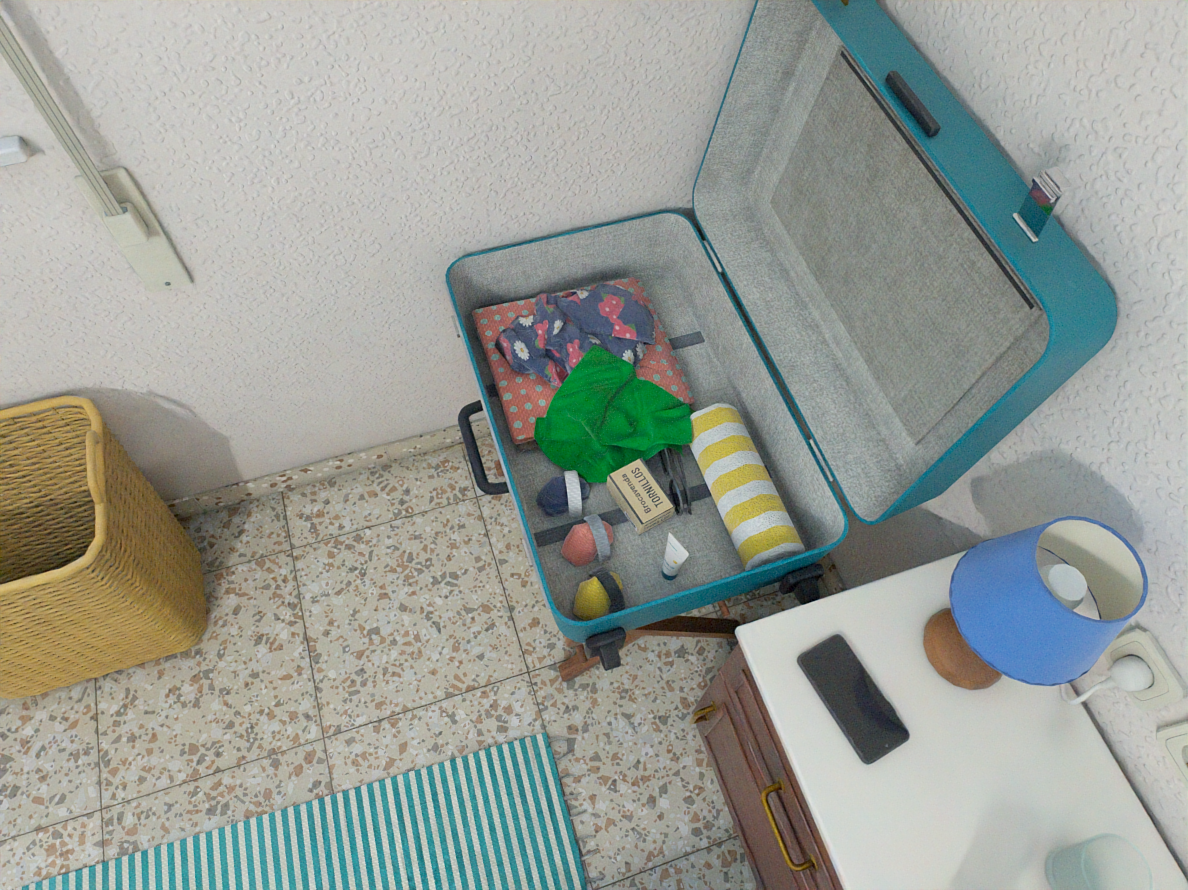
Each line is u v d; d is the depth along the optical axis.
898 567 1.407
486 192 1.251
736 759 1.250
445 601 1.661
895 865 0.926
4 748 1.496
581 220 1.371
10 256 1.076
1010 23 0.867
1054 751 0.993
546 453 1.282
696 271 1.398
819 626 1.062
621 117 1.212
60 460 1.458
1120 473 0.888
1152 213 0.768
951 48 0.960
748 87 1.210
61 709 1.533
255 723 1.533
